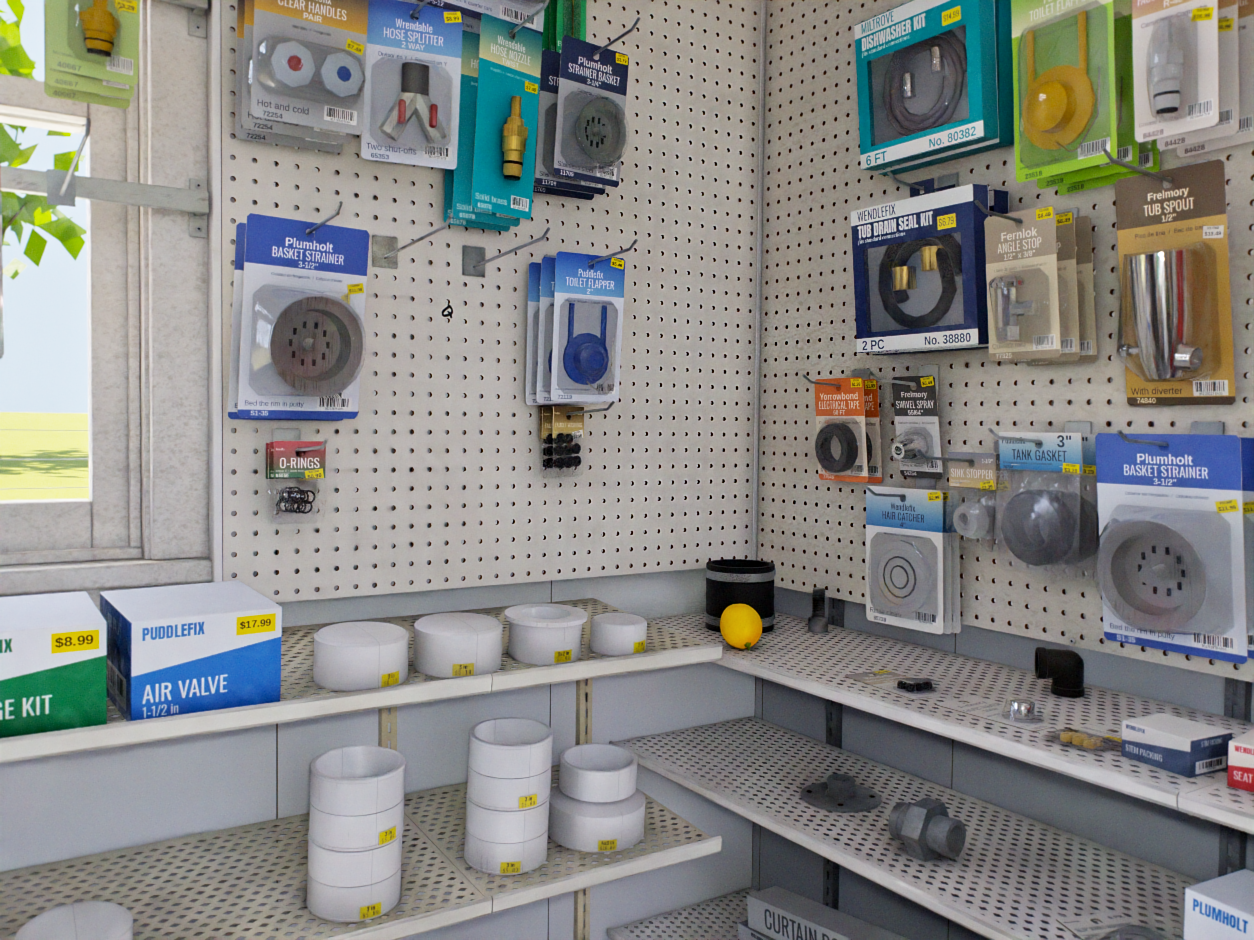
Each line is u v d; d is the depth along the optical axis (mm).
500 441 1473
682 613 1719
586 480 1554
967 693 1217
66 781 1227
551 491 1522
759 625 1435
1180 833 1189
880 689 1230
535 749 1232
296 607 1369
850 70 1545
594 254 1546
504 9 1359
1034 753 994
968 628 1433
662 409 1625
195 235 1263
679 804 1730
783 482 1679
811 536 1626
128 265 1262
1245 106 1069
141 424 1274
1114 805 1256
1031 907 1088
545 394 1453
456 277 1426
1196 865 1174
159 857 1234
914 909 1519
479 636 1174
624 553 1597
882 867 1182
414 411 1401
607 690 1643
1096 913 1076
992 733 1057
